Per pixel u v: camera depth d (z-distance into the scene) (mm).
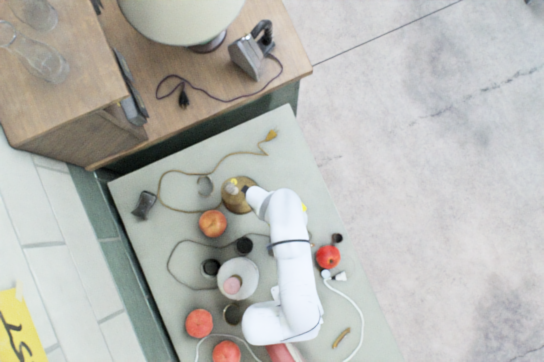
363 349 1571
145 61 1568
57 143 1241
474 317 2343
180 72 1561
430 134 2420
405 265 2373
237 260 1480
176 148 1863
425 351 2338
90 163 1533
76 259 1224
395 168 2413
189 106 1552
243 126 1642
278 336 1115
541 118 2409
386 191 2405
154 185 1636
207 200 1626
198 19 1148
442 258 2370
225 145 1639
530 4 2456
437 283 2362
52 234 1158
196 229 1620
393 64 2454
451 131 2418
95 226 1444
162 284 1609
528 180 2387
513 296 2345
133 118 1367
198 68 1560
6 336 822
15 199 1061
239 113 1761
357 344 1573
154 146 1701
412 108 2434
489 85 2430
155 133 1548
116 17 1583
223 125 1829
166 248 1618
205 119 1566
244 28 1566
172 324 1598
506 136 2407
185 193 1631
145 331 1469
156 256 1617
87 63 1138
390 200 2401
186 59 1564
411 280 2367
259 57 1434
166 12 1110
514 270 2355
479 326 2339
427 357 2336
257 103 1734
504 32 2449
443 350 2336
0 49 1148
